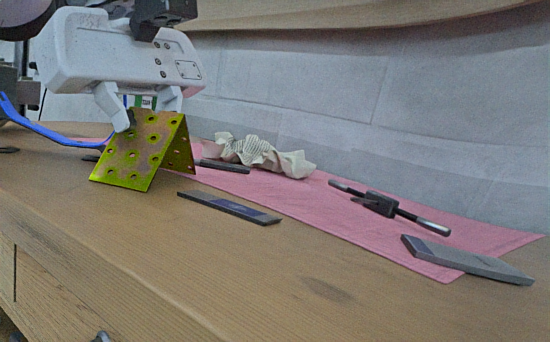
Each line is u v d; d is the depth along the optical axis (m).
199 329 0.175
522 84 0.461
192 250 0.245
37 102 0.745
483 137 0.498
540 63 0.449
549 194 0.457
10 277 0.509
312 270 0.237
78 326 0.379
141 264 0.219
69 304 0.386
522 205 0.478
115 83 0.368
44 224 0.285
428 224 0.358
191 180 0.443
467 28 0.492
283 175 0.572
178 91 0.412
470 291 0.238
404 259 0.280
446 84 0.520
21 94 0.722
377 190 0.619
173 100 0.416
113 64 0.359
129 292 0.214
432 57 0.527
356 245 0.299
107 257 0.227
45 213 0.286
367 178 0.661
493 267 0.270
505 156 0.484
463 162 0.523
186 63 0.413
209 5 0.811
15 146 0.566
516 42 0.460
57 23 0.325
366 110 0.628
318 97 0.701
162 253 0.236
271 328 0.170
